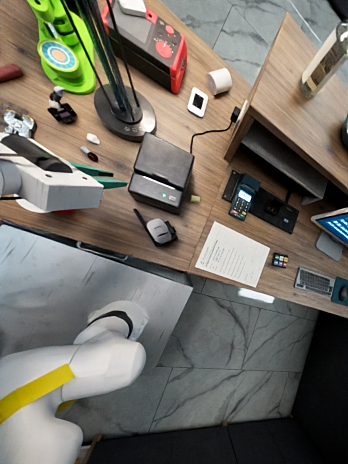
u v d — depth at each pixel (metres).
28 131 0.467
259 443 1.427
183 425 1.389
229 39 1.438
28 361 0.330
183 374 1.374
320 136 0.583
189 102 0.653
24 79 0.473
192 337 1.394
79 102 0.525
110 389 0.378
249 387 1.657
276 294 0.890
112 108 0.520
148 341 0.724
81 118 0.528
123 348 0.408
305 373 1.930
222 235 0.746
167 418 1.332
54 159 0.246
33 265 0.565
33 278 0.566
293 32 0.516
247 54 1.516
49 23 0.427
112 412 1.171
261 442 1.442
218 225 0.736
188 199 0.677
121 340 0.434
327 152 0.601
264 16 1.577
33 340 0.571
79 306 0.621
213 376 1.488
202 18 1.336
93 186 0.278
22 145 0.235
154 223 0.505
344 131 0.593
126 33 0.504
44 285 0.578
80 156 0.530
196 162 0.686
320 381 1.750
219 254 0.743
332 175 0.620
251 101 0.464
